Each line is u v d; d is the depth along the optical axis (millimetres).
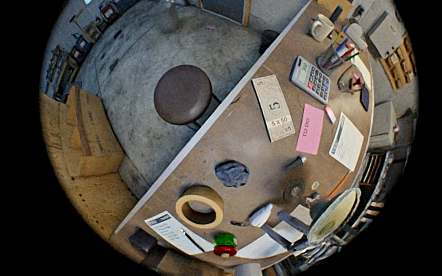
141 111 1216
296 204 190
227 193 213
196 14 1758
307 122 260
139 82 1342
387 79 388
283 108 262
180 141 1122
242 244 144
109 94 1292
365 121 249
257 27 1499
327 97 270
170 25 1464
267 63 315
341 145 232
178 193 208
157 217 169
